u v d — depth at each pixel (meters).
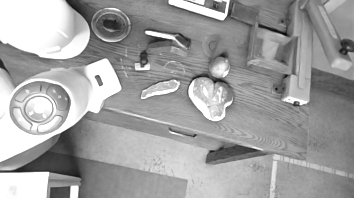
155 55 0.990
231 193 1.815
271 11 1.157
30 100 0.345
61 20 0.813
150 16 1.031
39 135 0.352
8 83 0.405
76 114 0.381
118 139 1.763
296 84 1.005
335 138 2.096
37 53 0.877
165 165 1.778
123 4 1.021
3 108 0.384
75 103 0.374
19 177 0.755
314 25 0.969
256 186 1.863
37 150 0.400
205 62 1.024
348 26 1.466
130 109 0.916
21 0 0.763
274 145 0.986
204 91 0.933
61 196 1.602
